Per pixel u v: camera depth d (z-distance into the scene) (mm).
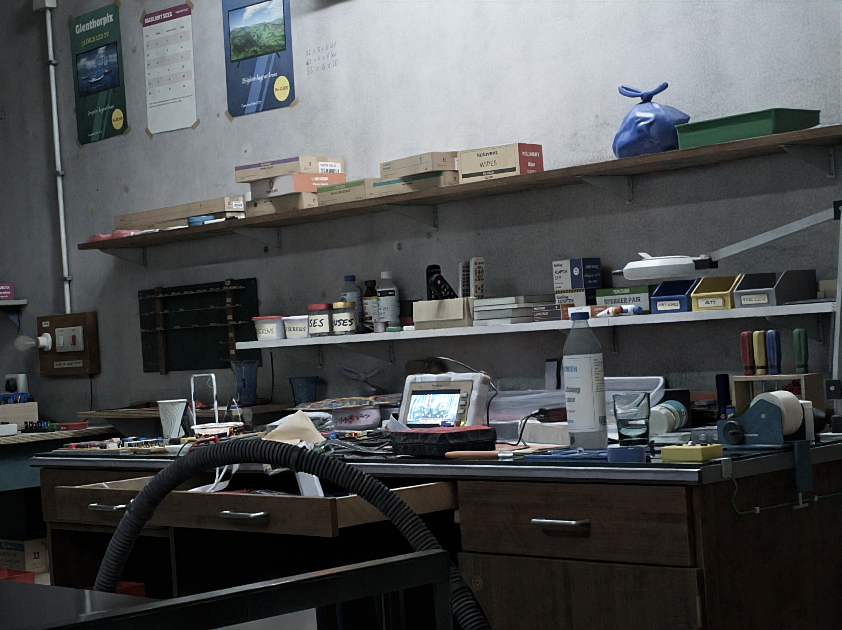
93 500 3680
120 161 5802
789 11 3794
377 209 4705
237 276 5344
